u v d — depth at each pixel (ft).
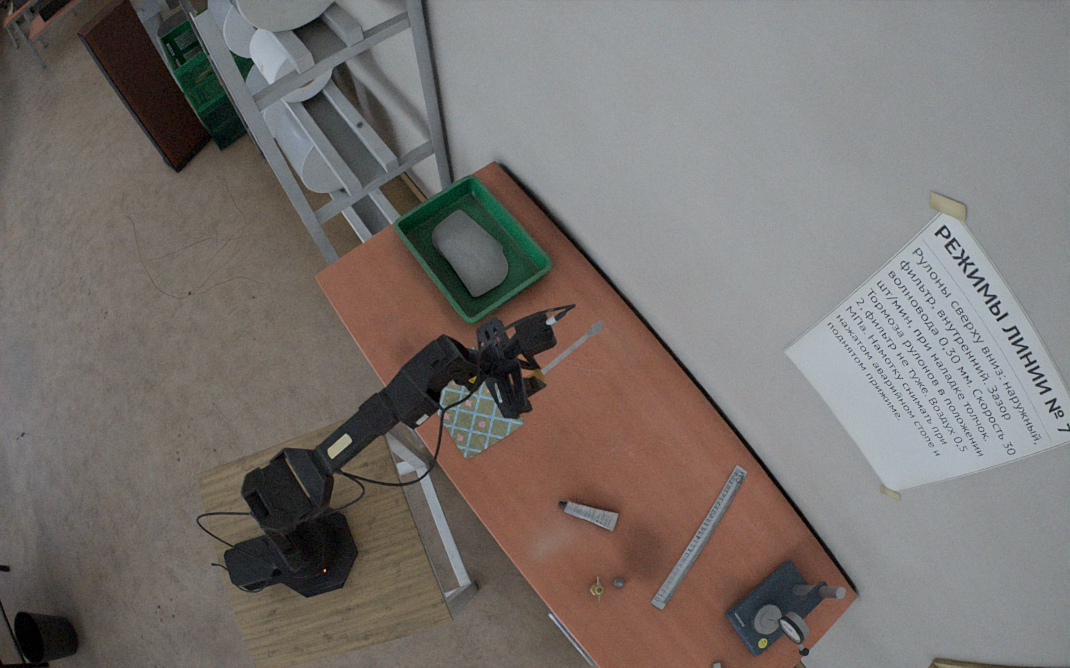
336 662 5.372
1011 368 1.325
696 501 3.362
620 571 3.218
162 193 7.607
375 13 4.427
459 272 3.830
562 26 2.481
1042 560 1.388
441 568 5.796
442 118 4.760
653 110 2.362
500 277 3.864
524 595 5.695
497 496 3.388
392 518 3.608
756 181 2.082
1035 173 0.933
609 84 2.505
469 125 4.341
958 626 2.140
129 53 5.554
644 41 2.092
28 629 4.580
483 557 5.844
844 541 2.992
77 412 6.326
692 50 1.901
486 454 3.479
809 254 2.053
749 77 1.751
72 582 5.438
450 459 3.467
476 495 3.389
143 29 5.505
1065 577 1.247
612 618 3.114
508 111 3.605
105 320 6.833
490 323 2.778
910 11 1.019
